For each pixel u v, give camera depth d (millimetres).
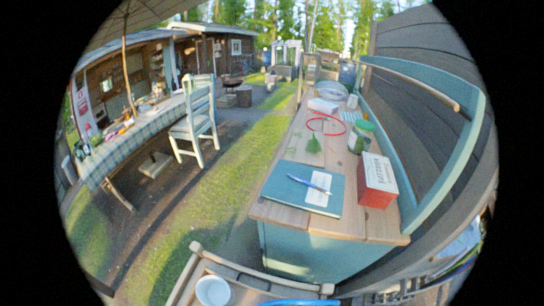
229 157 1960
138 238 995
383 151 588
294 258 564
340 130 749
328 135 702
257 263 1013
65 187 930
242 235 1186
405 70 385
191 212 1312
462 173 209
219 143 2206
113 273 607
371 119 793
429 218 323
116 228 988
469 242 190
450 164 183
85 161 674
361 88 1352
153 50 3098
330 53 6640
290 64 5443
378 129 674
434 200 225
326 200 398
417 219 270
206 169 1775
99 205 1118
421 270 309
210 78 2207
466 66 117
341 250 432
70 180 1069
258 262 1020
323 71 4962
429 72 244
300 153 564
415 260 278
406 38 454
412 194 338
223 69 6284
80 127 1298
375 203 384
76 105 1002
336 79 4996
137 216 1172
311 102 943
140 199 1340
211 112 1745
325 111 904
